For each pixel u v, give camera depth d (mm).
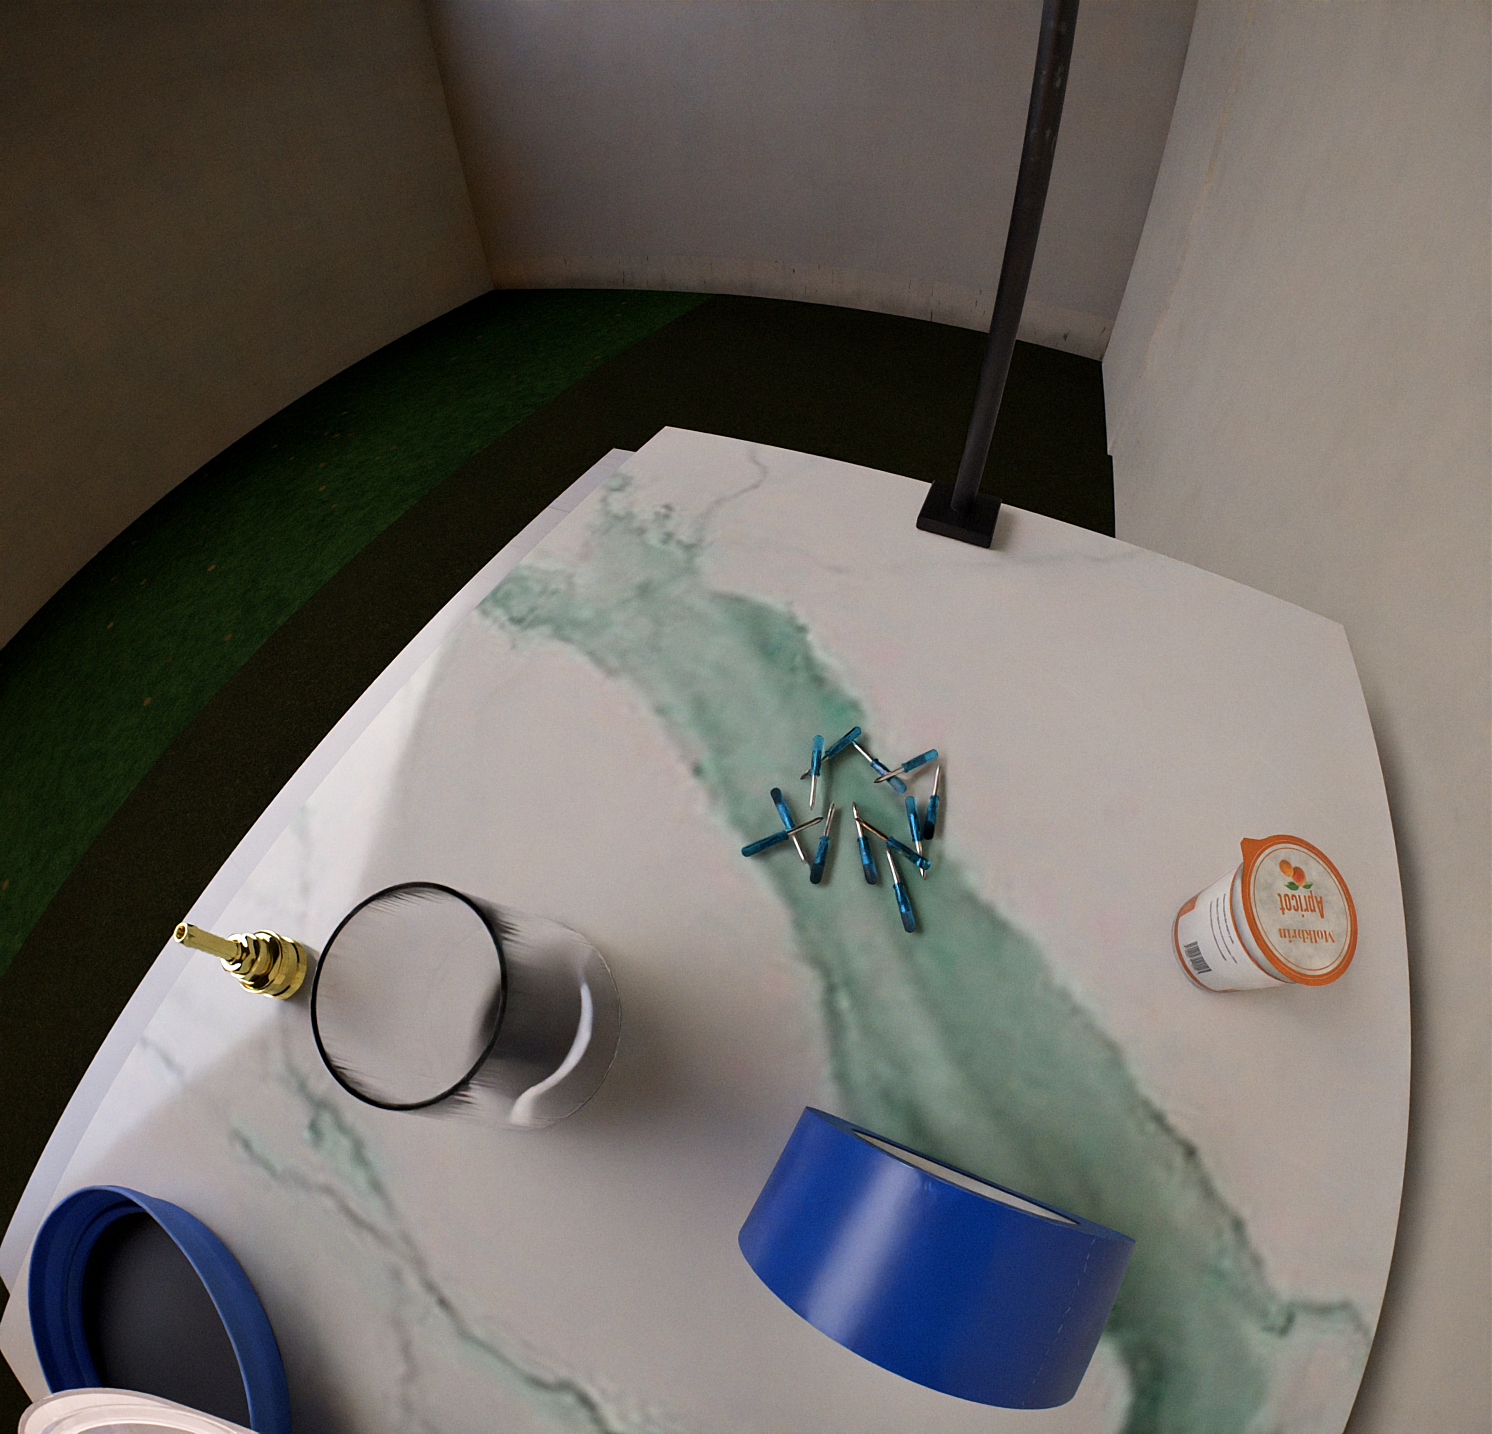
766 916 260
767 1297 158
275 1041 211
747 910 262
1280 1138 169
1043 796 292
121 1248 122
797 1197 126
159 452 2111
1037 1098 201
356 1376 119
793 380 2323
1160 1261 148
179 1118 177
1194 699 326
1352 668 335
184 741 1247
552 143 2727
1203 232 1174
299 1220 160
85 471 1775
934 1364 79
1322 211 559
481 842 284
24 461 1473
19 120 759
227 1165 168
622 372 2459
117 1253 120
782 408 2156
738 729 325
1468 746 274
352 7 1763
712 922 259
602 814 294
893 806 293
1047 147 222
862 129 2186
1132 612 374
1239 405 861
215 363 2217
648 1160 193
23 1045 670
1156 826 275
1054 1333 82
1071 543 422
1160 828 274
